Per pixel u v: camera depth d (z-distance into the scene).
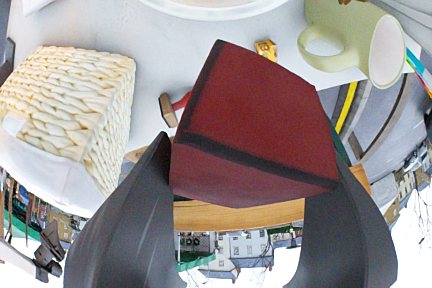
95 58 0.146
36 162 0.057
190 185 0.058
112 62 0.160
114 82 0.143
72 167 0.078
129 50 0.172
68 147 0.085
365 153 1.215
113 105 0.152
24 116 0.063
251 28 0.158
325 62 0.102
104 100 0.124
